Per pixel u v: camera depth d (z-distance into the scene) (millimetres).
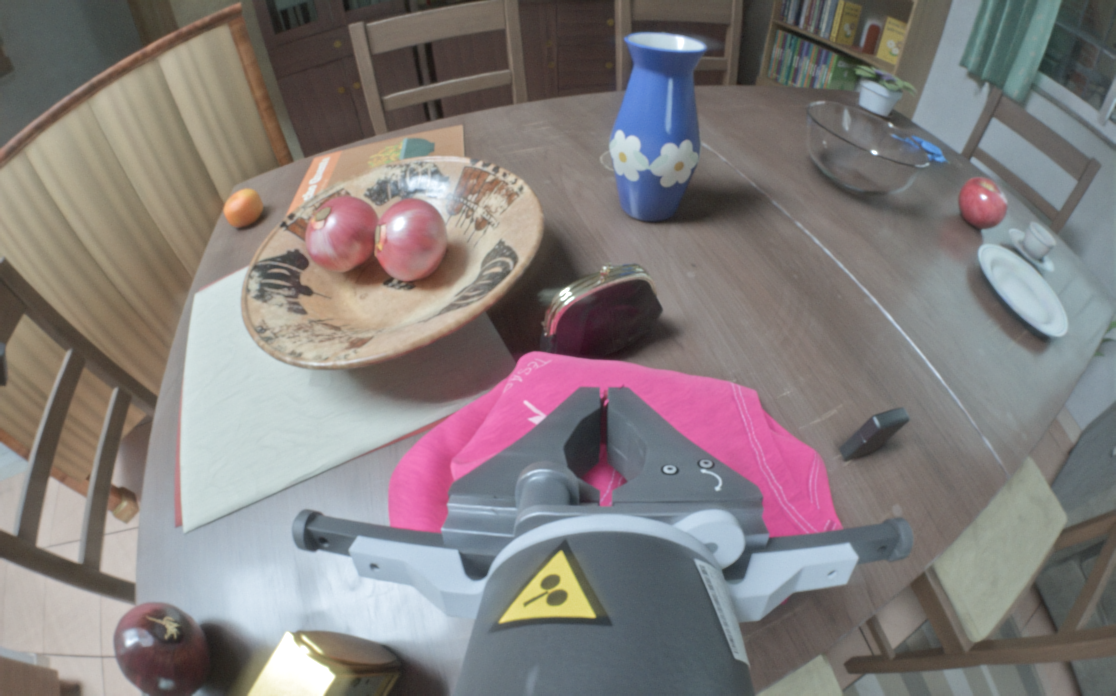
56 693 407
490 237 404
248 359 376
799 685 406
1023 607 704
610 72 1849
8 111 668
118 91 503
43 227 479
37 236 472
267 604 237
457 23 835
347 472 308
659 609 60
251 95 779
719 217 504
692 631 58
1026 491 518
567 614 60
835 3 1325
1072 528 445
